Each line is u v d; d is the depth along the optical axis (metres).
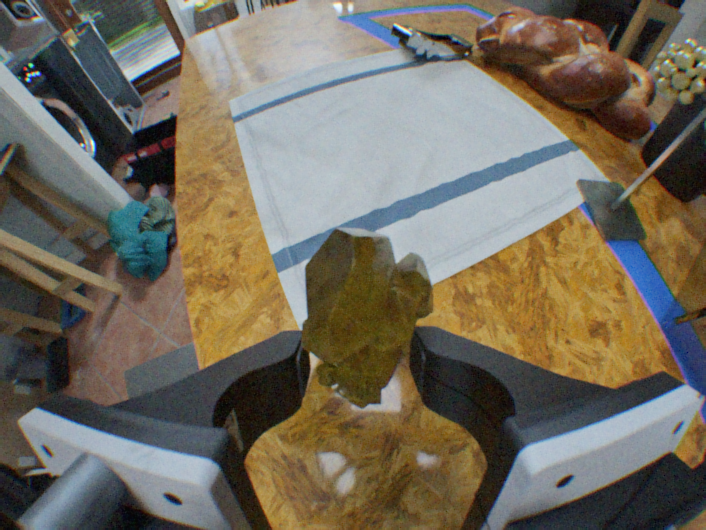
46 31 1.009
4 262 0.553
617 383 0.103
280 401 0.076
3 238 0.516
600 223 0.139
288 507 0.098
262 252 0.154
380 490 0.099
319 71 0.239
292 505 0.098
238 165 0.188
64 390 0.877
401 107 0.200
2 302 0.853
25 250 0.601
